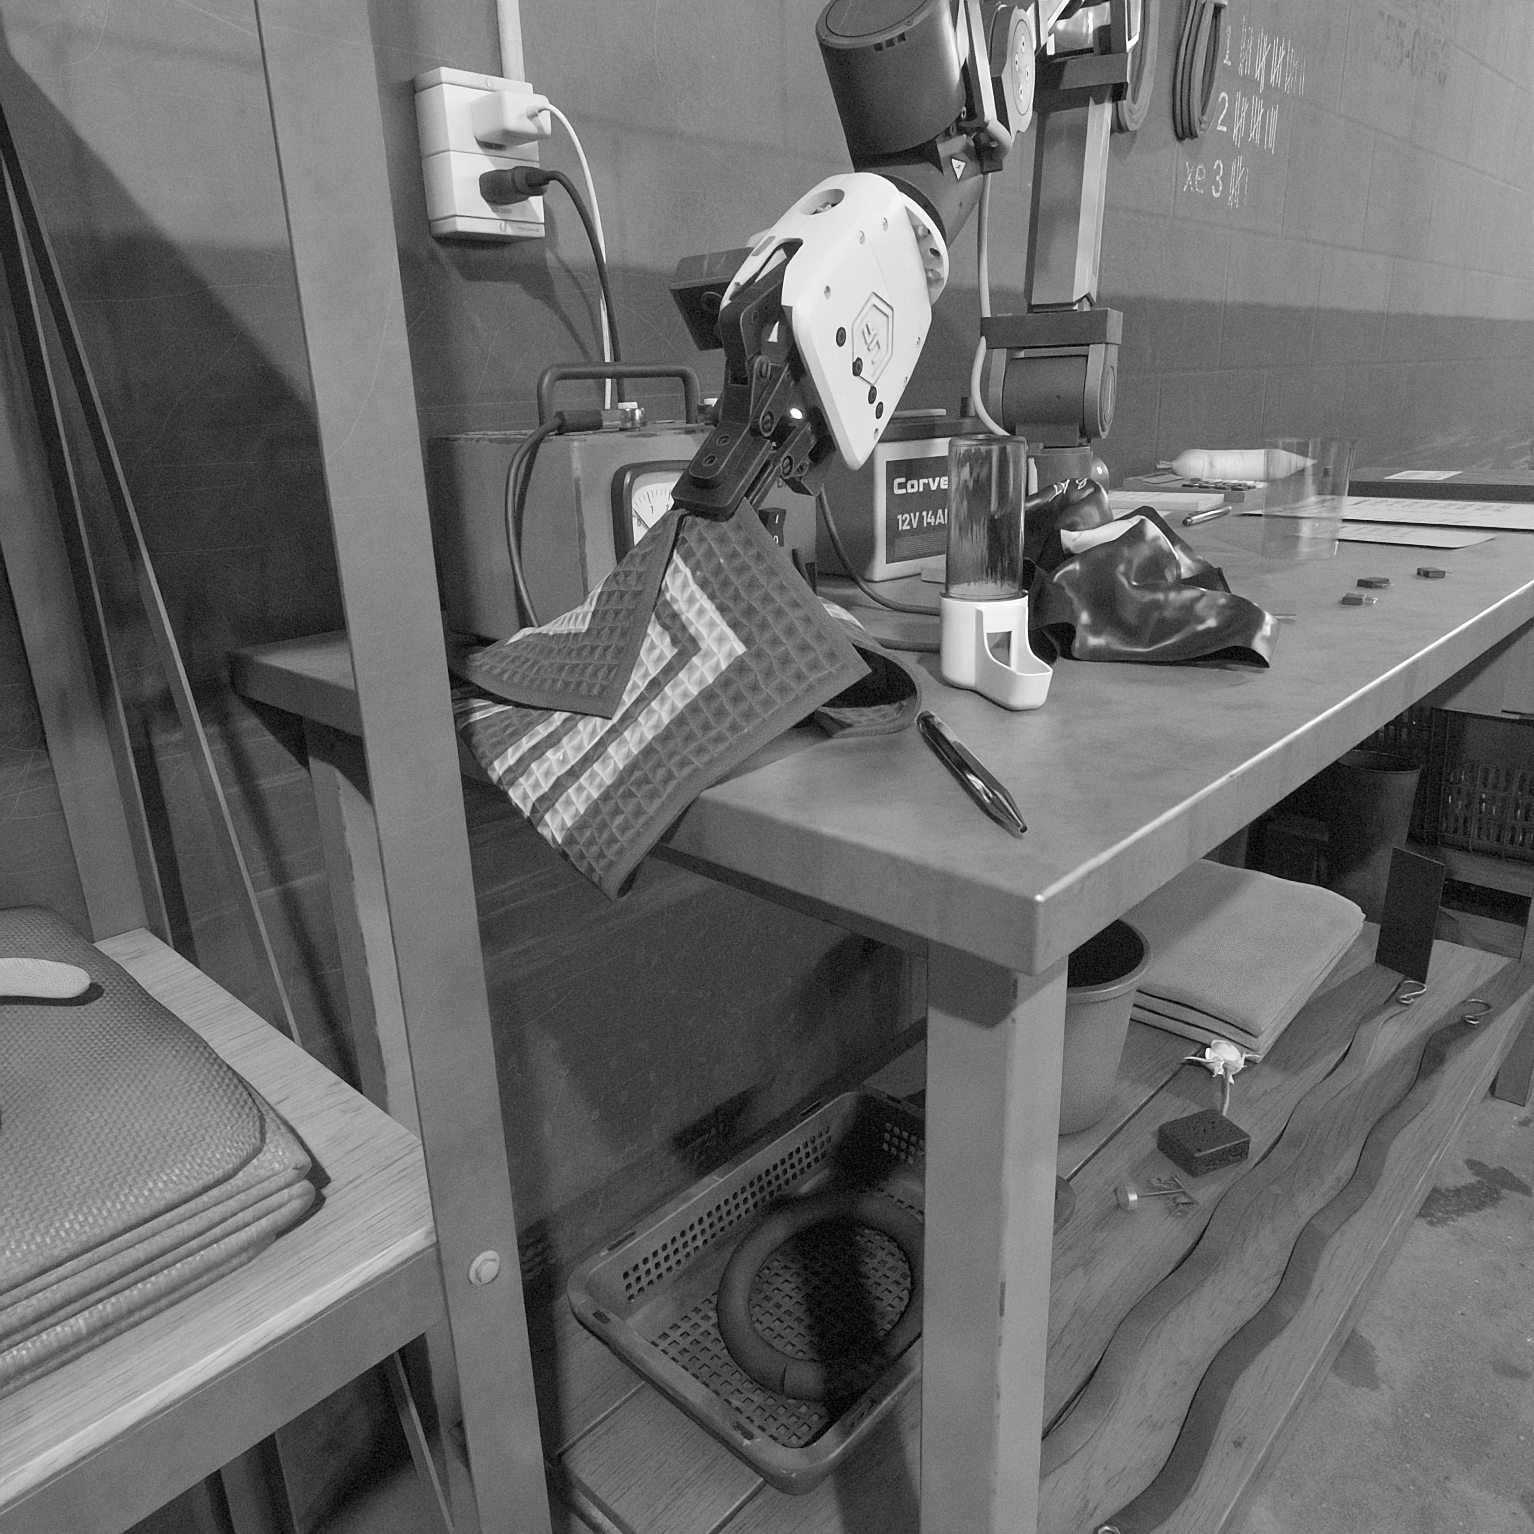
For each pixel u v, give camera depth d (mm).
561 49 856
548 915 1007
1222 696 564
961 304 1274
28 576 655
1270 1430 889
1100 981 1322
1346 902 1629
